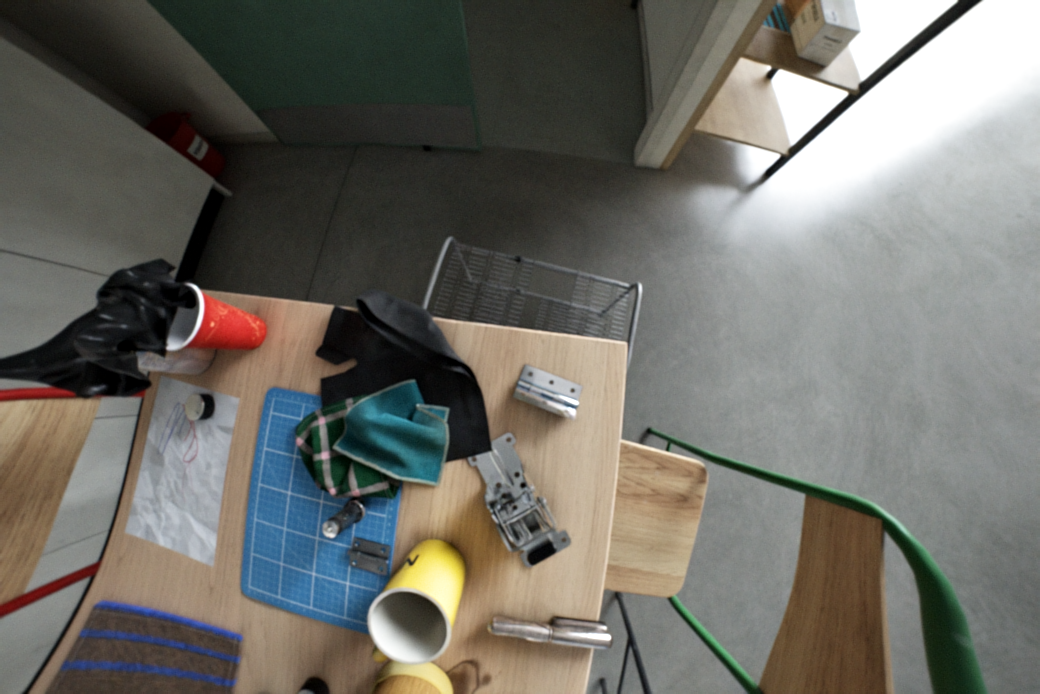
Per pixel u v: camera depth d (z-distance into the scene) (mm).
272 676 278
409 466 321
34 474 351
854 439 1044
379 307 342
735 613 917
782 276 1183
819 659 290
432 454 334
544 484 334
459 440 338
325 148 1291
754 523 986
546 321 1131
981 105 1470
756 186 1274
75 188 687
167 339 250
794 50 806
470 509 328
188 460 329
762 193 1267
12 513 341
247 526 313
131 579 295
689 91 881
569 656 293
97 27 773
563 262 1179
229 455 333
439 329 353
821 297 1167
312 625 294
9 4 772
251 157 1290
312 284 1154
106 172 739
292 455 333
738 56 721
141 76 907
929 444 1034
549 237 1200
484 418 346
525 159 1276
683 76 826
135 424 908
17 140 610
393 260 1176
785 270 1189
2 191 600
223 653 278
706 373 1098
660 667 880
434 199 1232
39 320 659
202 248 1182
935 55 1565
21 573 347
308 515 319
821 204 1268
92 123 698
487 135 1301
